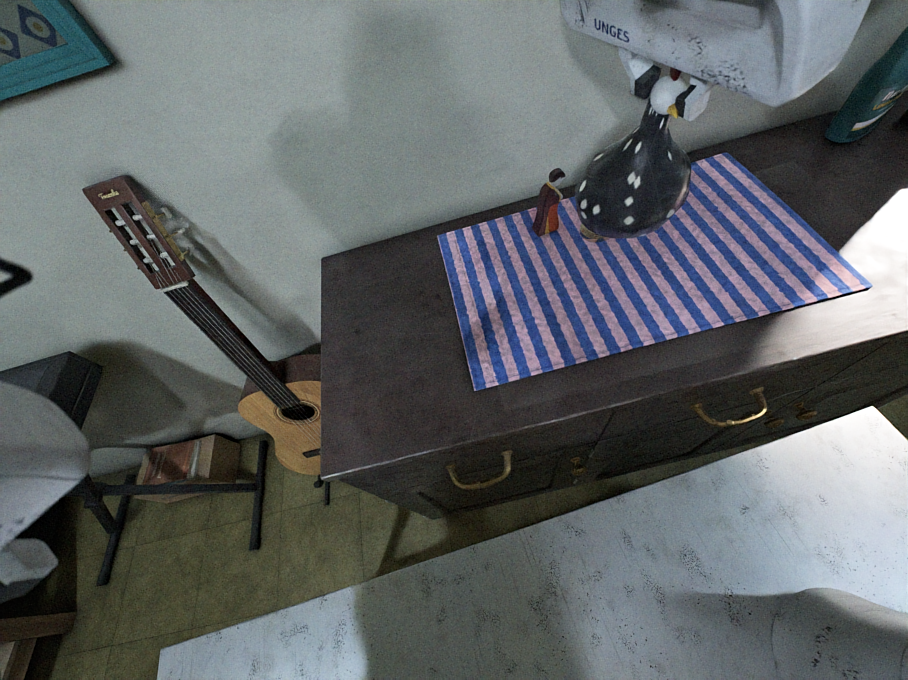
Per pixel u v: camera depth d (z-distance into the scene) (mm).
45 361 773
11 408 117
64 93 490
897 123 681
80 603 1301
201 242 720
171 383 1097
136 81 495
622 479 1172
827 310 525
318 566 1214
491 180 727
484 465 668
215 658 477
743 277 574
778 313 537
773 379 561
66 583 1349
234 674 464
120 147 557
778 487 454
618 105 648
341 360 648
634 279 611
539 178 744
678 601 417
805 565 411
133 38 459
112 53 467
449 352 613
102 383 1034
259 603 1190
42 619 1189
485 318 629
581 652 411
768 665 377
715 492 465
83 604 1297
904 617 302
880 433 461
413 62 538
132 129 541
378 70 538
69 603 1308
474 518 1198
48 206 608
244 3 452
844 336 502
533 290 640
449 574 475
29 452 109
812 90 691
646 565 440
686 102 274
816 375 589
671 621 410
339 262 782
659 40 246
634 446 790
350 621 470
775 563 417
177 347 966
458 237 744
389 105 580
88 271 726
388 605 471
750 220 627
